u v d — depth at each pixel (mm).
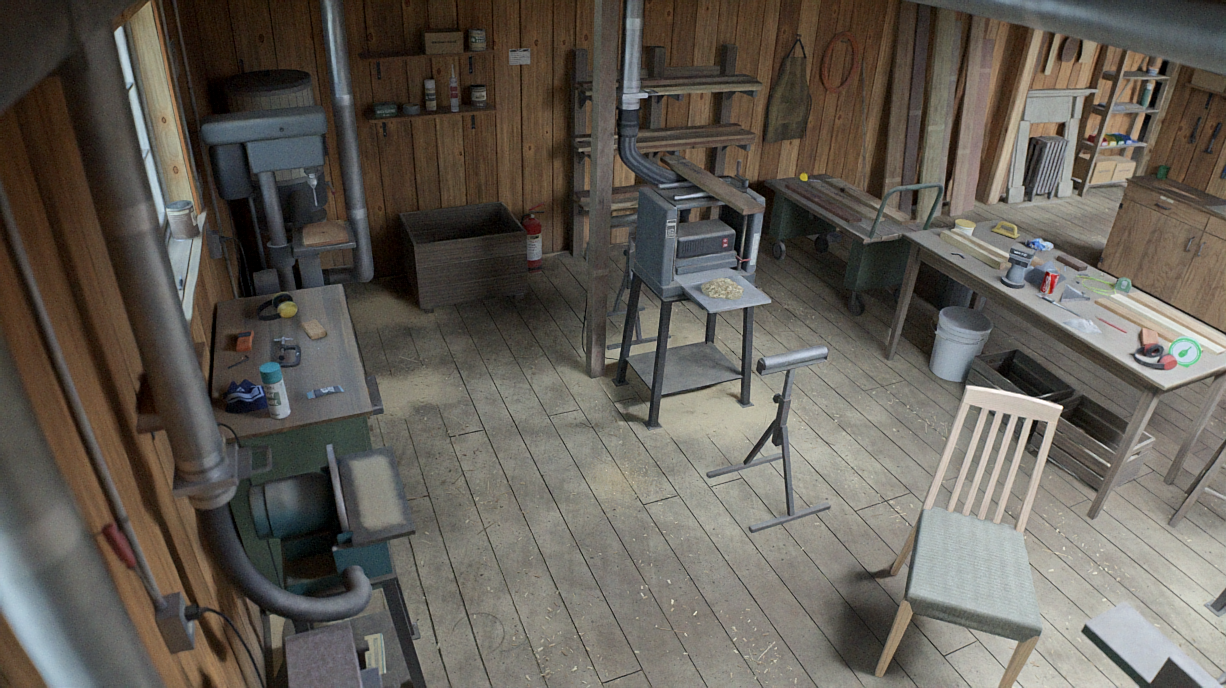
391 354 4570
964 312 4511
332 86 3645
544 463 3751
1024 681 2716
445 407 4124
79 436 1249
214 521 1661
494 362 4532
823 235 5998
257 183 4294
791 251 6116
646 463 3779
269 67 4497
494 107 5035
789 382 3268
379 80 4796
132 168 1237
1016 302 3655
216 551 1707
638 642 2857
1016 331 5096
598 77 3540
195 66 3854
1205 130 5257
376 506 2148
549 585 3087
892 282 5170
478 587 3062
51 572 641
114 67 1160
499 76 5088
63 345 1245
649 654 2811
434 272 4886
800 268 5841
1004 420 4121
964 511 2827
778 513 3497
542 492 3569
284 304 3071
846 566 3220
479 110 4955
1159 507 3564
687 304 5256
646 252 3777
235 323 3052
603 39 3439
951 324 4364
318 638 1714
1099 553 3294
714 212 6160
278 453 2539
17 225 1112
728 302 3572
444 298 5007
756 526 3383
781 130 6141
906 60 6164
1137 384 3173
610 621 2939
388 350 4608
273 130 3193
